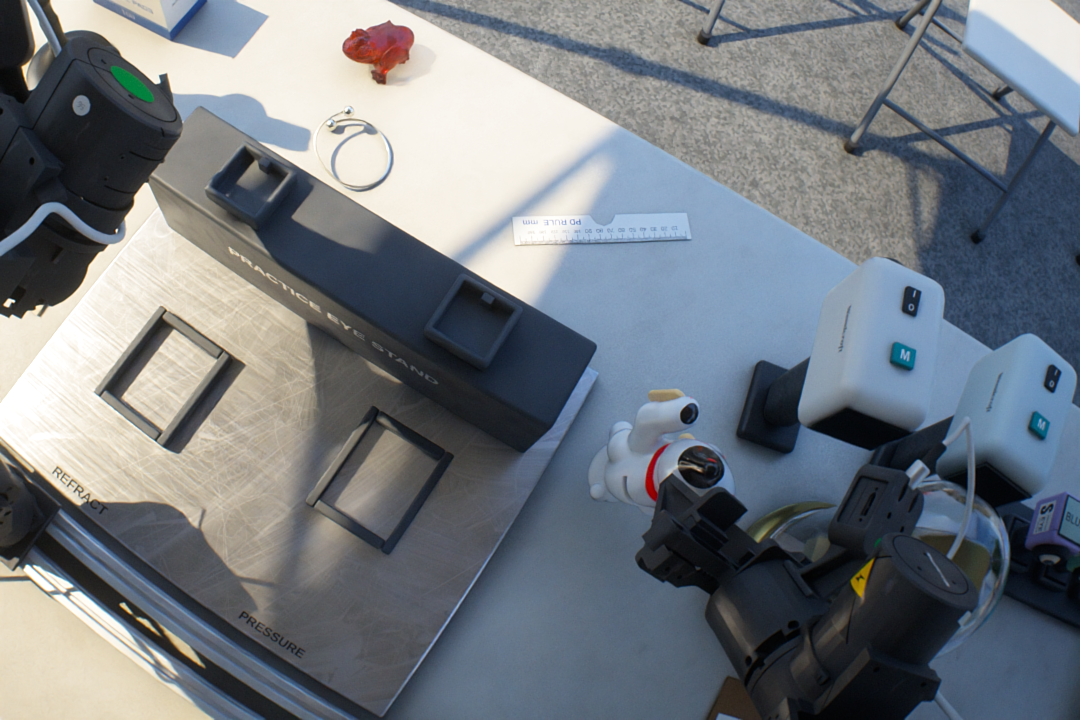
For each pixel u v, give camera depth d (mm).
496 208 701
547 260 680
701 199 720
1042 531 485
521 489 570
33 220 272
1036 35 1310
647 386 629
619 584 545
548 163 727
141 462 555
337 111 738
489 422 559
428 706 489
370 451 577
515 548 557
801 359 646
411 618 515
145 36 766
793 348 651
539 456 584
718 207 717
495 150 730
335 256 549
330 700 486
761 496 584
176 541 528
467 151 727
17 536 479
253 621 503
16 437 551
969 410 467
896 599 255
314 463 569
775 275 686
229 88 742
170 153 579
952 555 326
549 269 676
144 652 471
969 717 465
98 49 327
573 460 595
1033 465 398
